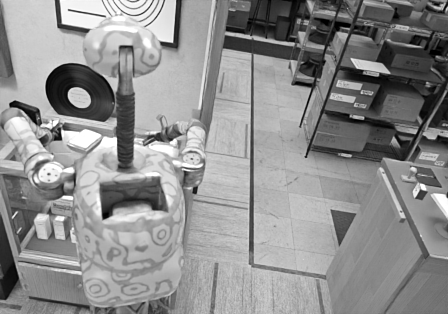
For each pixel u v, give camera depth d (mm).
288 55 5708
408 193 1701
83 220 819
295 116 4162
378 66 3093
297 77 4767
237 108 4115
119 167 954
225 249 2502
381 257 1766
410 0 5853
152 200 952
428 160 3470
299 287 2344
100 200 899
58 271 1776
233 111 4047
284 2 6481
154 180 913
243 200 2920
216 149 3425
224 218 2733
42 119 1660
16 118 1005
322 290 2351
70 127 1673
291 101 4451
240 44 5795
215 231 2618
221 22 1158
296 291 2317
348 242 2175
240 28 6198
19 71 1680
